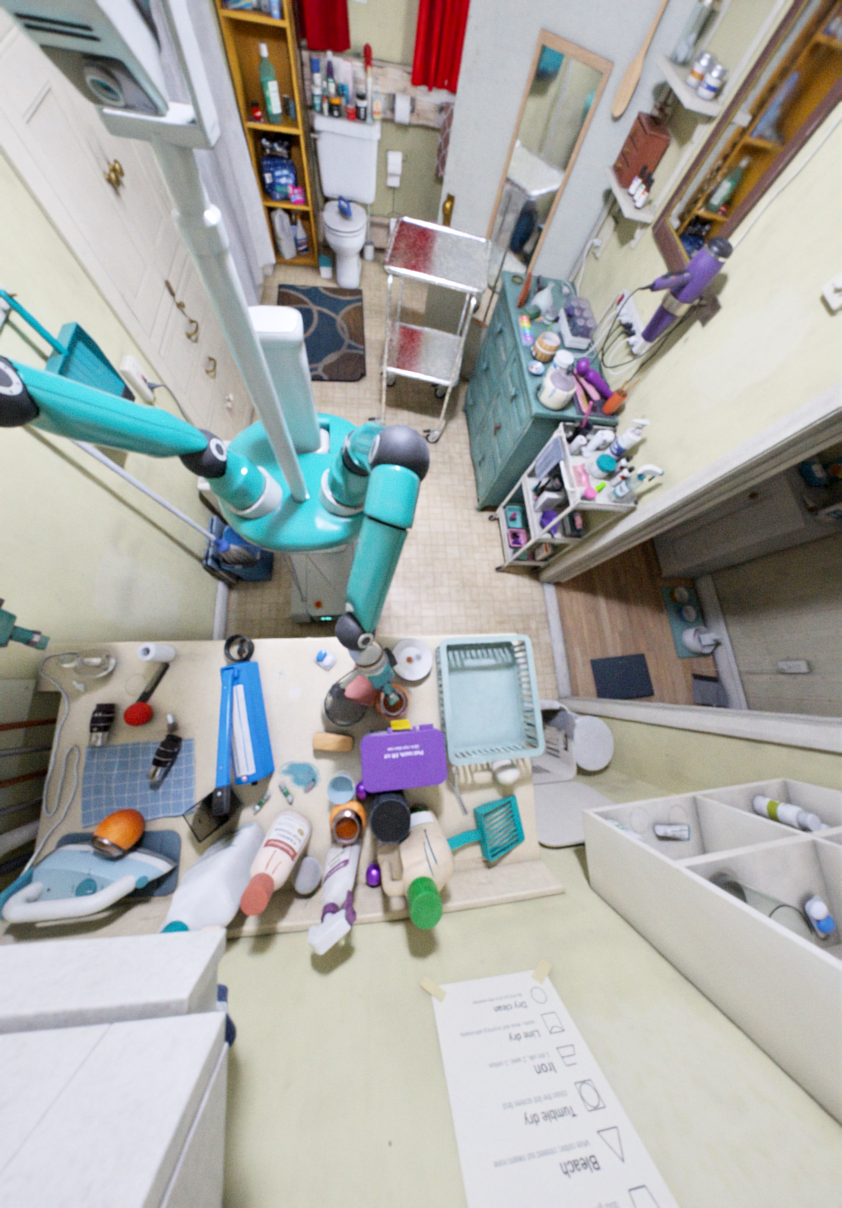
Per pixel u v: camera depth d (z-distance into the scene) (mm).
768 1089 285
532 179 1256
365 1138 271
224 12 1350
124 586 929
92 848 572
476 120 1187
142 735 659
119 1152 104
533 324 1309
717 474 868
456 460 2059
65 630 731
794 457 776
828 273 620
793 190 663
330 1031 367
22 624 631
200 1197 121
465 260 1250
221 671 650
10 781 567
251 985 429
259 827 637
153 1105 117
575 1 886
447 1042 348
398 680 759
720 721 875
